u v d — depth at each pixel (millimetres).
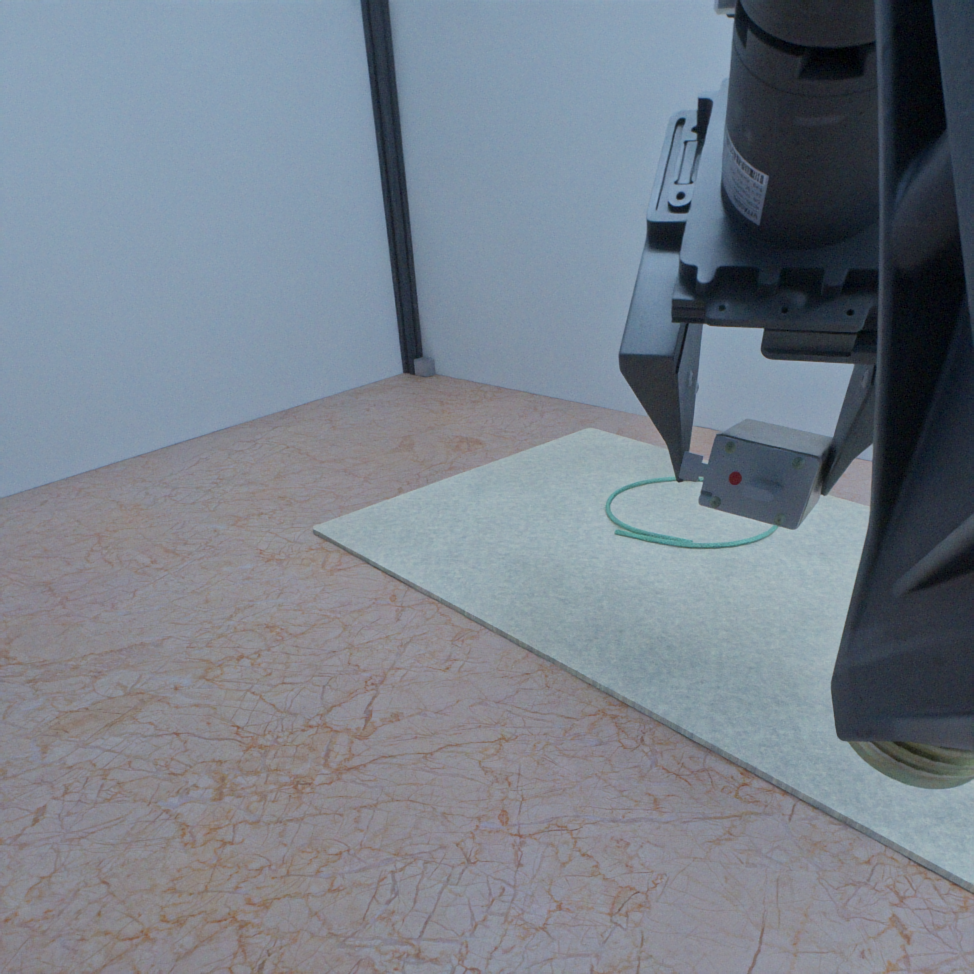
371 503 604
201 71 620
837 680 139
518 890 298
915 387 97
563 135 663
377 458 684
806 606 454
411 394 840
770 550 512
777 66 189
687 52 573
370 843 320
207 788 349
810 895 293
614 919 286
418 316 870
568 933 282
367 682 411
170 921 291
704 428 724
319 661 429
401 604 477
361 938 283
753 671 403
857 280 232
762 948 275
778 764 345
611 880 301
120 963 277
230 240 692
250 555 537
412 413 786
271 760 363
